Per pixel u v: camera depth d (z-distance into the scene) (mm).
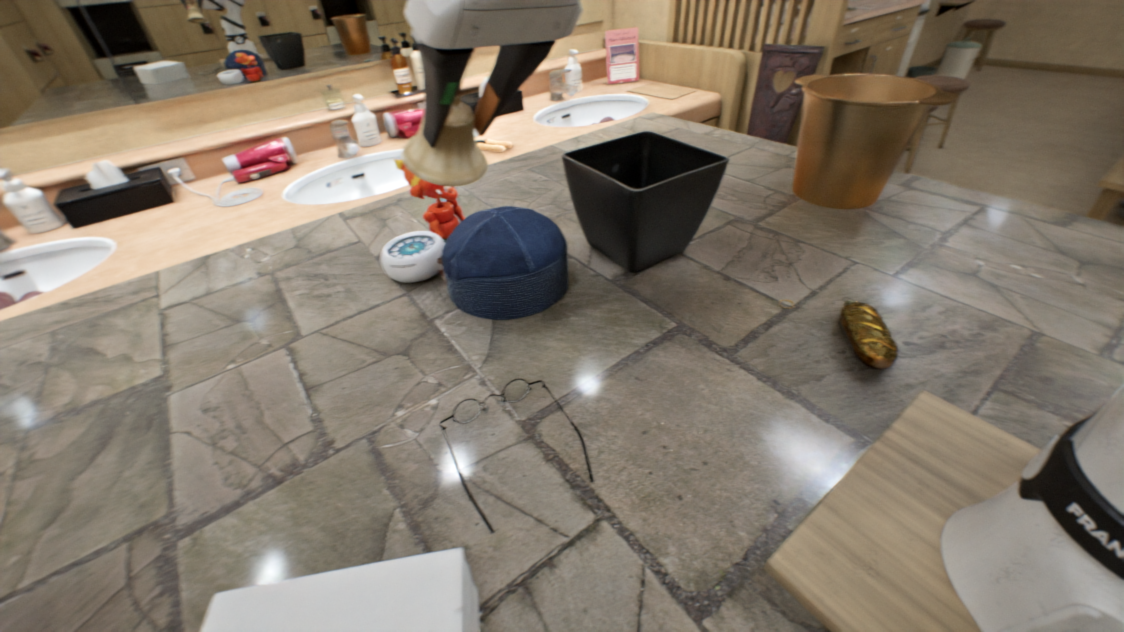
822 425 497
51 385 637
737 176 1026
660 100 1817
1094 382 517
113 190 1234
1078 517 274
